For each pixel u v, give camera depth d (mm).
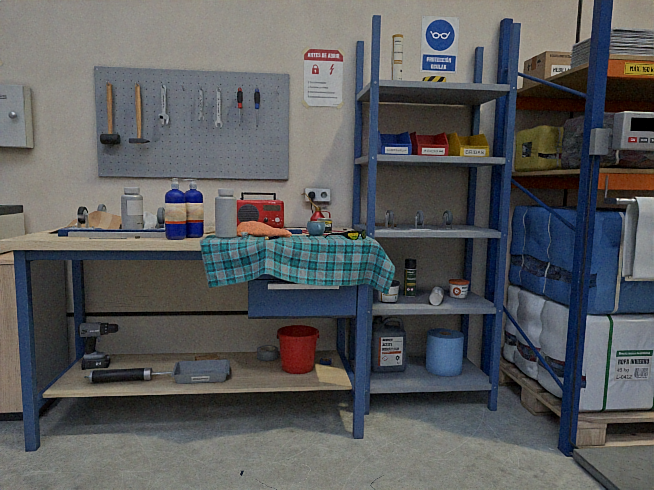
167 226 2022
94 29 2538
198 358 2529
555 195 2910
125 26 2552
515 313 2755
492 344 2521
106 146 2597
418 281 2887
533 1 2756
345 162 2757
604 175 1997
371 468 2007
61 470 1957
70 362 2734
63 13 2514
